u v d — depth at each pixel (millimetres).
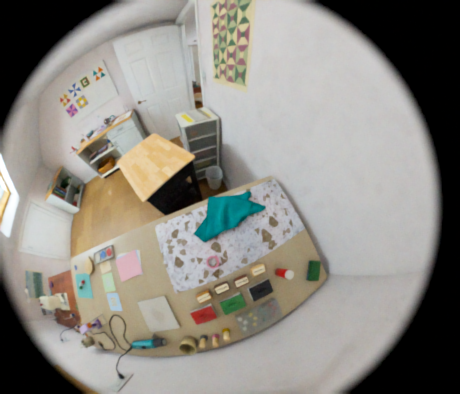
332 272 346
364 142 128
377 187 129
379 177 116
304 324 208
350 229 249
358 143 147
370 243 166
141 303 321
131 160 684
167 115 1601
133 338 243
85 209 1499
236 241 432
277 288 352
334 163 254
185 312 324
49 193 767
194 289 364
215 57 427
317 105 206
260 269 362
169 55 712
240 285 343
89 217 1430
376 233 145
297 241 421
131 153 719
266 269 386
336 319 136
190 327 297
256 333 286
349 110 123
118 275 367
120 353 187
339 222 295
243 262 399
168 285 367
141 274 378
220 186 1589
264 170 678
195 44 1609
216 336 271
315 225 427
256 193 513
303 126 304
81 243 1226
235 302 325
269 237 433
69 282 400
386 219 109
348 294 178
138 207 1488
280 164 525
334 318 145
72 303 324
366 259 177
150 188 576
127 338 237
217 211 472
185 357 227
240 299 329
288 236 430
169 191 701
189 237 441
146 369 134
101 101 828
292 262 388
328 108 179
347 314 119
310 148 324
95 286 326
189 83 1252
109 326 246
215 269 392
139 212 1457
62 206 1115
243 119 622
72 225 1356
